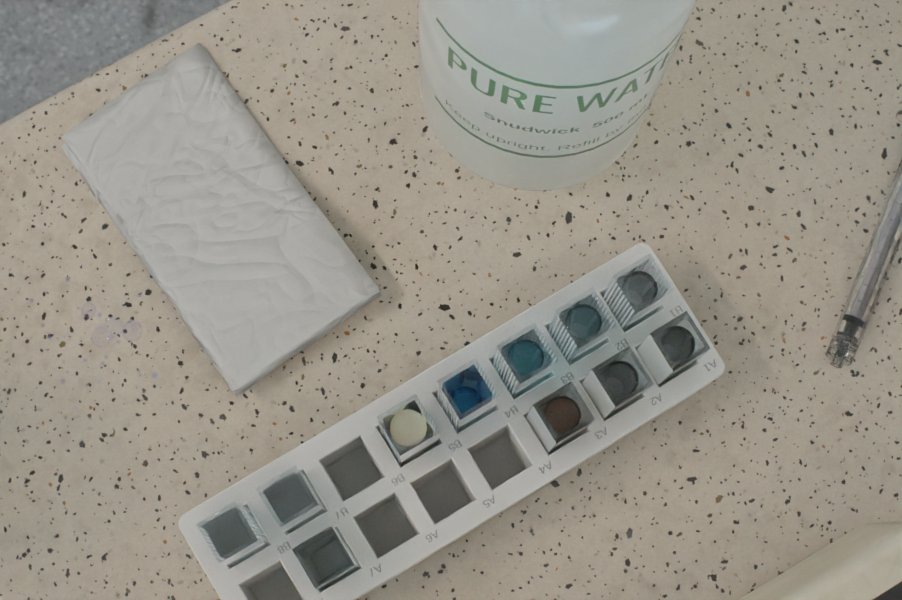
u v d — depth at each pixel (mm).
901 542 402
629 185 473
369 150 474
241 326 454
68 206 470
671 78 480
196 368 460
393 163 473
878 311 466
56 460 455
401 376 461
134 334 462
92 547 450
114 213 467
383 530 449
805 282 468
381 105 477
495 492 431
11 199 470
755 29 484
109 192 469
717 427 459
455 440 433
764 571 451
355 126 476
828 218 472
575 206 471
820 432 459
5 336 462
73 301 464
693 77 480
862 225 472
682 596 449
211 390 459
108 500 453
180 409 458
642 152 475
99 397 458
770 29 484
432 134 475
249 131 473
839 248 470
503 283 467
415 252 468
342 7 483
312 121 476
